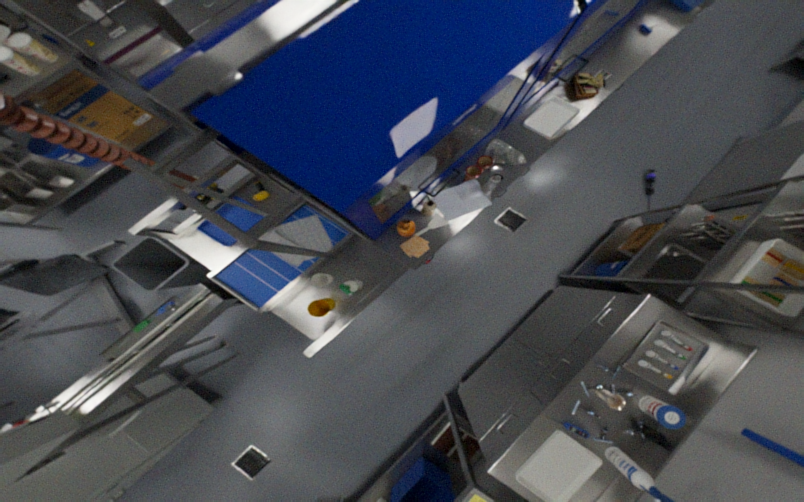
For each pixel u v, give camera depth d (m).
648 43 1.369
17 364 2.010
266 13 0.434
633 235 1.983
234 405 1.958
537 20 0.604
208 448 1.903
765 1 2.681
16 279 1.773
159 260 1.792
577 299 1.676
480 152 1.249
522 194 2.279
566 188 2.290
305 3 0.438
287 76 0.426
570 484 1.088
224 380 1.990
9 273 1.514
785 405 0.921
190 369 2.005
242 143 0.430
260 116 0.427
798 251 1.089
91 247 2.184
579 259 2.171
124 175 2.308
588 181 2.303
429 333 2.058
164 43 1.833
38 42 1.440
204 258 1.381
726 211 1.908
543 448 1.095
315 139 0.479
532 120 1.278
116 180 2.298
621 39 1.373
